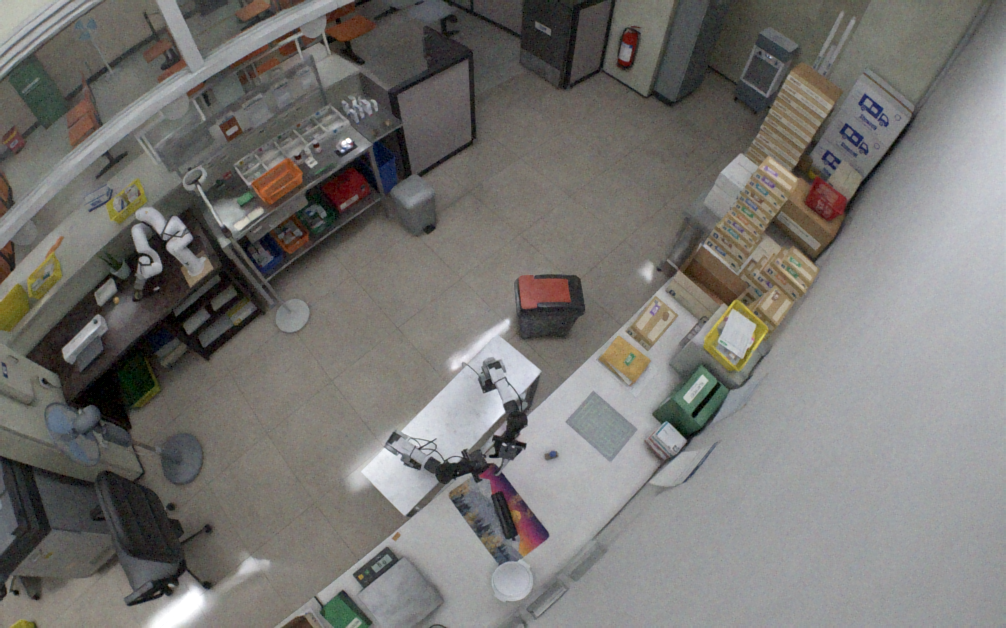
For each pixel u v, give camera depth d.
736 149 4.140
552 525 2.053
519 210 3.752
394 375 3.159
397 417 3.035
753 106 4.325
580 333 3.288
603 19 3.950
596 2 3.654
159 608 2.383
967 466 0.331
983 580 0.209
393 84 4.511
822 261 2.427
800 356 1.430
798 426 0.971
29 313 2.263
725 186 2.607
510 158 4.007
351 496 2.807
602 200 3.804
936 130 1.436
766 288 2.302
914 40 1.949
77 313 2.539
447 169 3.952
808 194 2.582
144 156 2.828
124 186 2.704
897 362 0.689
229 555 2.599
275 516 2.731
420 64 4.665
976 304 0.504
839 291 1.532
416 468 2.220
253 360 3.201
